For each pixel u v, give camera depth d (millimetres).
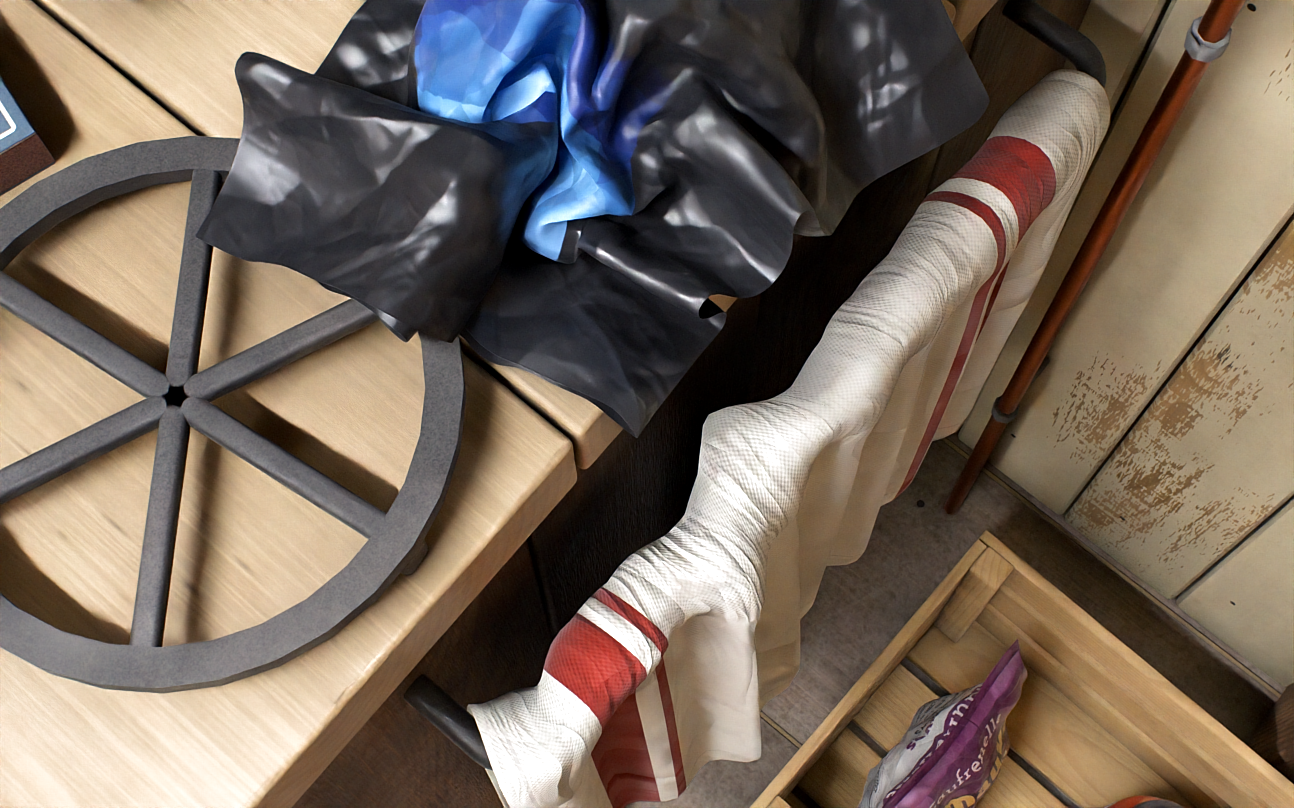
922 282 687
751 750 932
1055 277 1171
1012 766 1400
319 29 612
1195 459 1230
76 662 515
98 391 568
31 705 533
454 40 552
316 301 578
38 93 605
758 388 838
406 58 602
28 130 576
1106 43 937
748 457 667
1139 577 1460
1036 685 1422
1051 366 1276
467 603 578
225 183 567
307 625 518
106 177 569
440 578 545
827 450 725
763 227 544
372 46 604
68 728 531
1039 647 1380
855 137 593
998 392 1374
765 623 831
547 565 709
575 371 545
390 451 560
